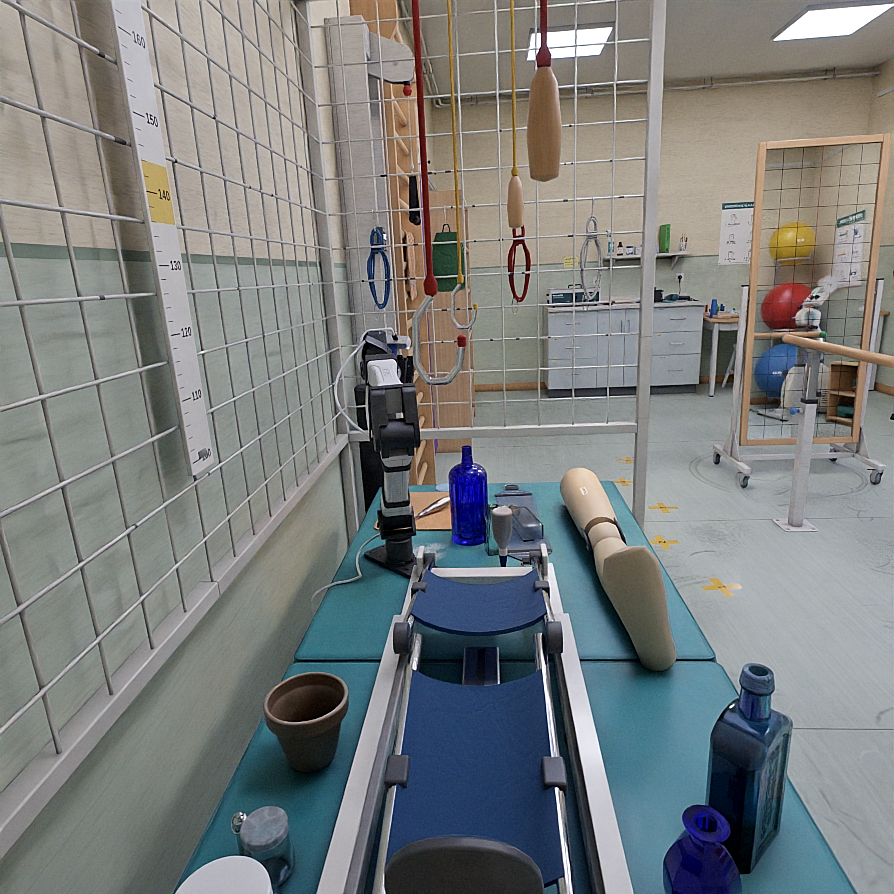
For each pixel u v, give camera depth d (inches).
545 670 32.26
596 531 53.68
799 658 79.93
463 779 28.45
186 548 41.11
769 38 191.57
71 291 30.54
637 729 35.30
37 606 27.69
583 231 249.76
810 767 62.82
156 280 35.31
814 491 136.20
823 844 27.93
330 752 33.45
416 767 28.28
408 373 62.78
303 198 69.57
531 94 21.40
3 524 25.91
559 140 21.65
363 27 80.83
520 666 41.47
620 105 236.32
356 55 81.37
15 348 26.84
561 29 173.11
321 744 32.64
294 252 62.55
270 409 57.36
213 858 28.71
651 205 71.05
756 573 102.07
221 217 47.99
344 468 82.65
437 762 28.96
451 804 27.28
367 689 39.96
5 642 25.84
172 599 39.16
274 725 31.83
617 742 34.42
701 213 244.86
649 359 75.89
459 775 28.62
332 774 33.23
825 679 75.72
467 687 33.04
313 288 72.49
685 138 237.90
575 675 34.78
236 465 49.45
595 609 47.89
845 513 123.81
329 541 76.26
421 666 42.02
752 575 101.49
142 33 34.25
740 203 242.79
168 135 38.16
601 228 248.98
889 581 97.44
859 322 136.90
